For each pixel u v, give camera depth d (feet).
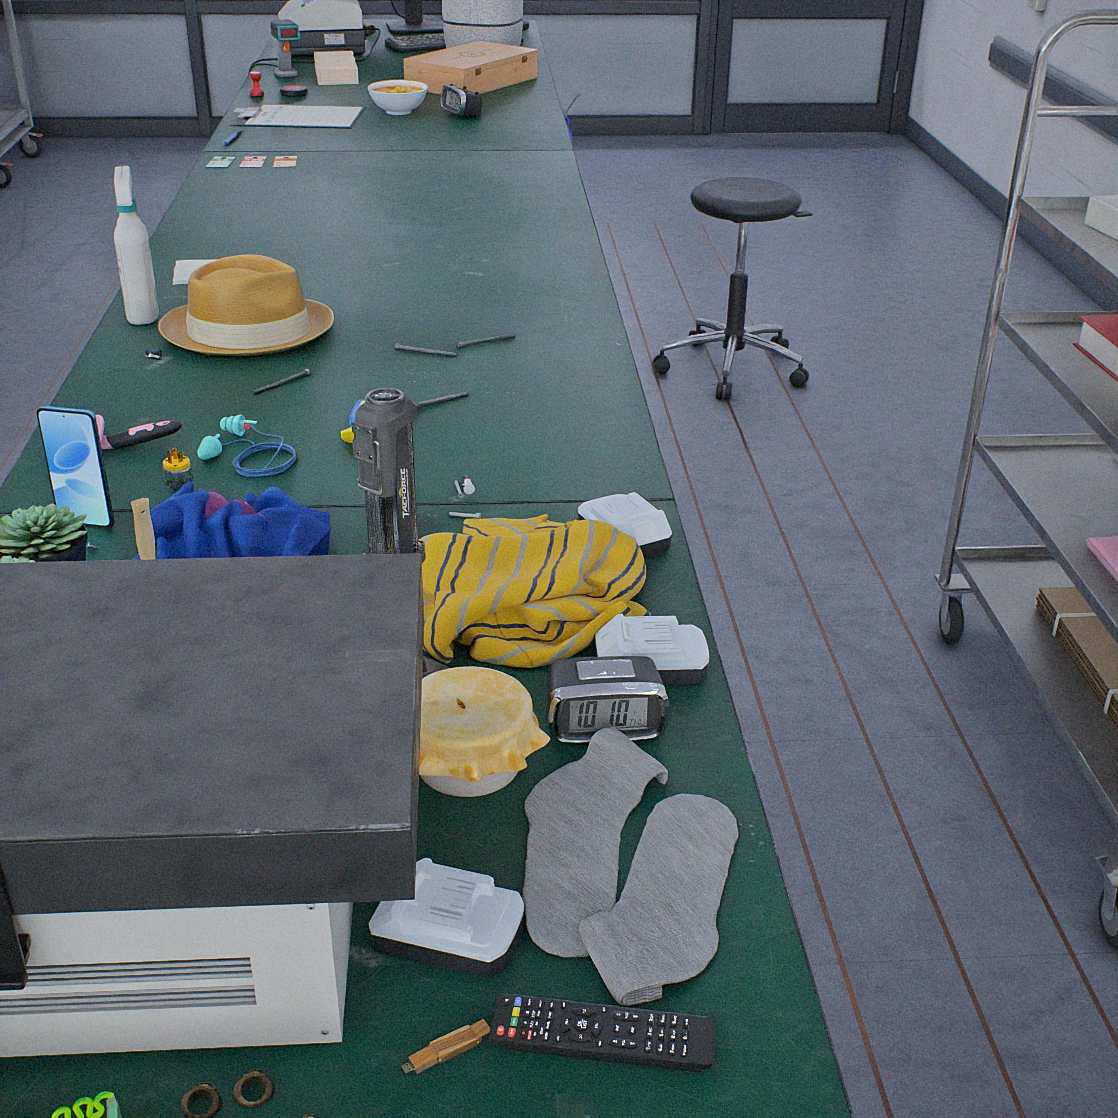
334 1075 3.407
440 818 4.219
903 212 18.620
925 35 21.294
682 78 21.766
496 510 5.900
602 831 4.142
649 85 21.788
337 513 5.861
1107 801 7.226
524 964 3.722
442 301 8.067
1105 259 7.440
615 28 21.314
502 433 6.551
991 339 8.659
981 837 8.016
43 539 5.056
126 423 6.597
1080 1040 6.770
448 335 7.612
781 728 8.876
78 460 5.563
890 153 21.274
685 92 21.880
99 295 15.523
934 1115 6.390
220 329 7.324
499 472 6.204
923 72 21.425
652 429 6.609
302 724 3.354
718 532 11.057
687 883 3.955
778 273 16.434
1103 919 7.339
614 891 3.927
